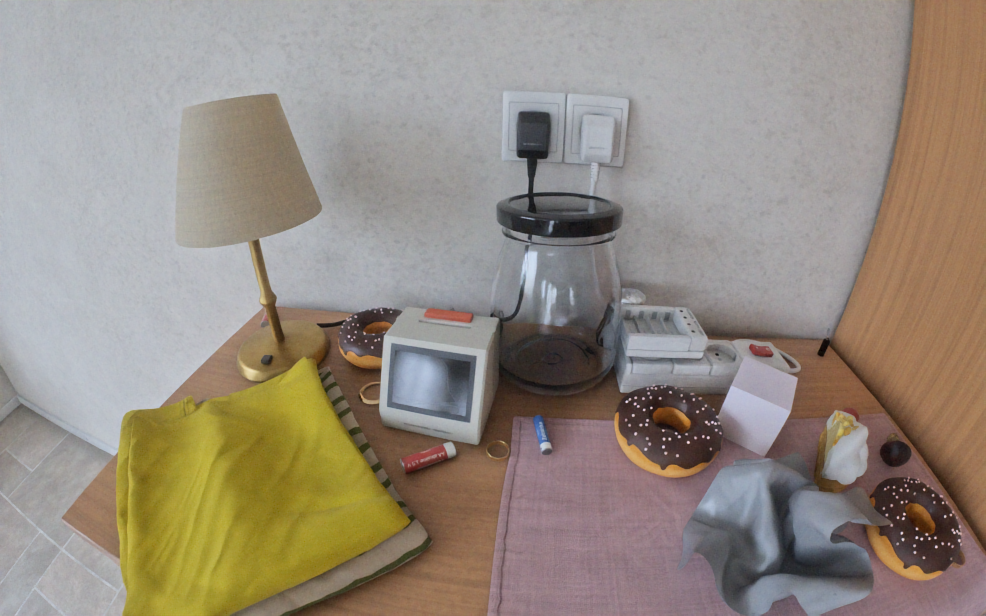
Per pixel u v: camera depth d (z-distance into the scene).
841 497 0.184
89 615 0.527
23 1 0.332
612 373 0.446
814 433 0.335
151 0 0.366
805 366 0.441
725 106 0.388
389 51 0.402
